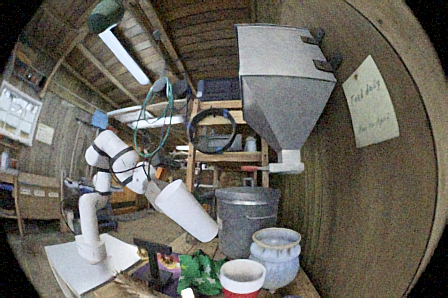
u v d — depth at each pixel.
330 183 0.258
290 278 0.196
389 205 0.082
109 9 0.311
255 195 0.409
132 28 1.060
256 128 0.361
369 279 0.057
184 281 0.237
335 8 0.111
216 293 0.204
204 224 0.321
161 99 2.697
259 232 0.322
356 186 0.167
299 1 0.220
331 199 0.245
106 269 0.256
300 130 0.256
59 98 1.143
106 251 0.367
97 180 0.460
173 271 0.284
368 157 0.141
